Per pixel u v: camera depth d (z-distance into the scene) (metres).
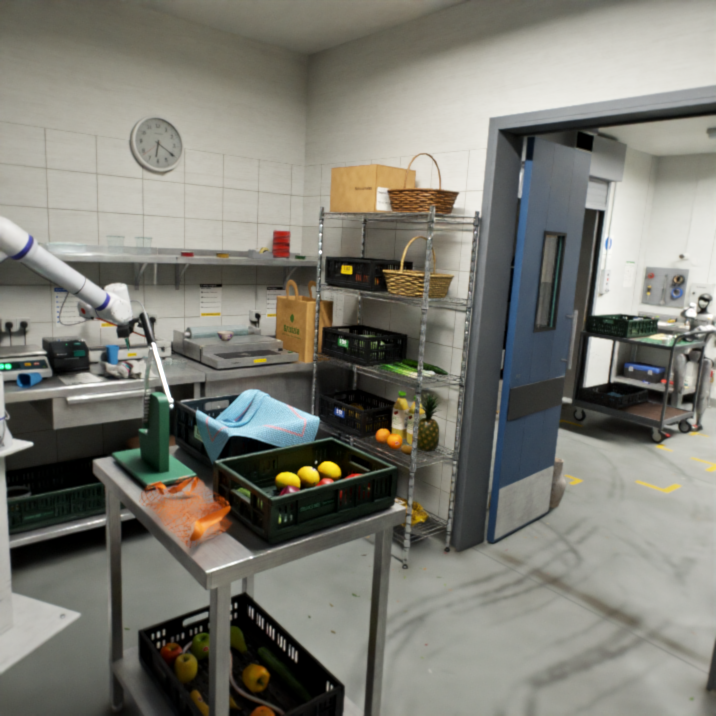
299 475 1.757
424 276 2.843
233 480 1.578
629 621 2.767
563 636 2.631
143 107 3.402
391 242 3.529
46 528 2.900
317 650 2.452
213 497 1.659
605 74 2.481
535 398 3.449
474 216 2.988
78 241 3.311
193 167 3.644
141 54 3.346
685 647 2.604
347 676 2.315
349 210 3.272
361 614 2.705
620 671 2.430
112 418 2.931
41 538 2.843
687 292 7.046
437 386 3.026
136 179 3.447
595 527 3.701
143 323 1.870
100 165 3.314
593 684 2.348
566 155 3.242
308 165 4.094
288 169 4.056
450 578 3.040
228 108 3.717
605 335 5.701
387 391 3.654
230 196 3.828
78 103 3.192
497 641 2.572
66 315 3.336
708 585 3.113
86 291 2.571
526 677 2.365
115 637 2.027
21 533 2.840
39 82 3.064
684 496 4.266
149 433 1.824
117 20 3.240
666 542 3.558
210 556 1.387
